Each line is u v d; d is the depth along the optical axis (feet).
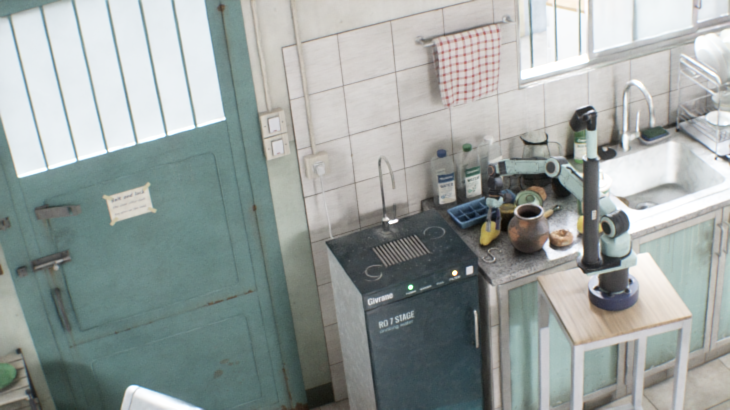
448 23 13.339
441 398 13.633
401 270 12.715
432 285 12.735
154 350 13.964
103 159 12.493
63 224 12.677
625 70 14.690
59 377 13.576
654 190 15.195
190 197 13.159
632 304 12.184
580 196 12.091
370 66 13.212
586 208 11.479
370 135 13.657
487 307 13.234
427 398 13.542
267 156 13.153
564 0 19.902
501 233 13.619
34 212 12.464
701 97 15.138
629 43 14.655
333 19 12.776
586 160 11.200
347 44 12.962
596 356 14.247
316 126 13.314
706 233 13.994
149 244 13.237
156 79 12.303
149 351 13.942
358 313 12.859
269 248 13.881
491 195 13.050
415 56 13.380
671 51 14.844
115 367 13.858
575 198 14.110
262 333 14.479
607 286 12.152
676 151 15.082
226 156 13.091
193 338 14.105
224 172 13.179
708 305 14.644
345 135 13.523
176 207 13.148
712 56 14.095
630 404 14.180
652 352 14.653
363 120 13.521
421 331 12.996
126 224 12.996
